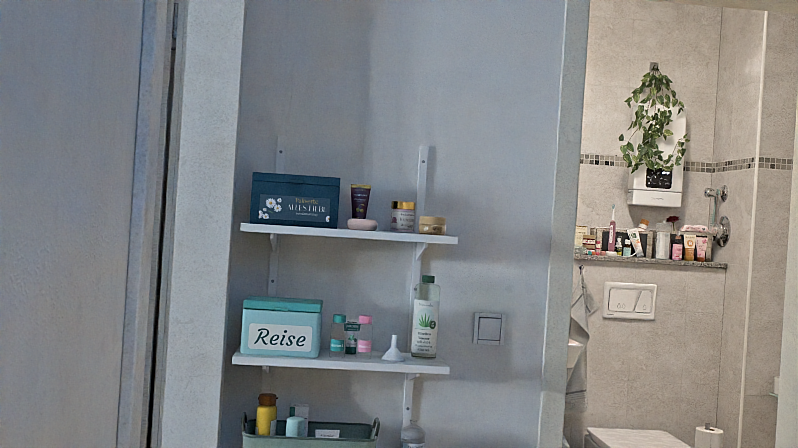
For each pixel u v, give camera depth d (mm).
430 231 2041
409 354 2179
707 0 2442
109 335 944
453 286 2227
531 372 2246
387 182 2211
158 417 2011
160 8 1029
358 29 2202
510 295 2240
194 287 2003
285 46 2187
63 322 768
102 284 899
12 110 611
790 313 2486
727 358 4025
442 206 2223
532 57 2242
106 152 882
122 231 975
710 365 4090
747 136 3967
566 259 2236
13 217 626
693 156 4297
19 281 647
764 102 3872
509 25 2236
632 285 4042
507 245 2239
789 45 3881
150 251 1061
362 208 2128
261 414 2047
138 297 1012
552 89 2247
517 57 2238
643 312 4047
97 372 902
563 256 2235
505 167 2237
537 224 2245
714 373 4092
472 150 2229
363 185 2137
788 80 3881
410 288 2217
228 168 2008
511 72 2237
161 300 2010
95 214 854
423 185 2207
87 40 787
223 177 2007
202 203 2003
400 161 2213
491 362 2237
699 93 4299
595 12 4250
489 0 2231
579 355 3955
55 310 742
